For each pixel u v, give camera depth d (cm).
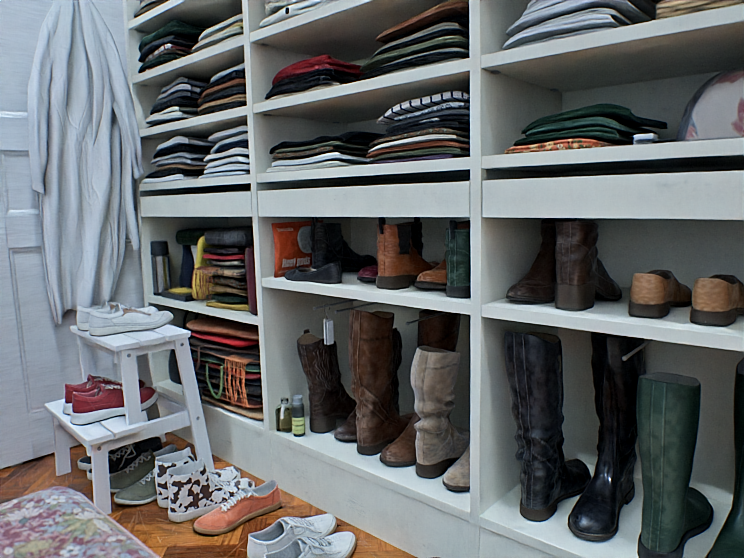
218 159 186.6
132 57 209.4
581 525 115.2
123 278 220.1
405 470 149.0
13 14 184.2
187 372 178.6
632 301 104.3
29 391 197.2
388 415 161.4
